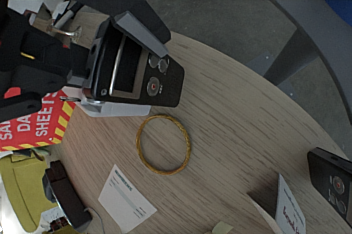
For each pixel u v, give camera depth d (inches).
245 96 4.22
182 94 5.12
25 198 18.84
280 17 29.37
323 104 26.19
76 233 70.37
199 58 4.79
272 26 31.22
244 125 4.27
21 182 19.54
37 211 20.85
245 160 4.27
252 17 33.60
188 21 42.79
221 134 4.60
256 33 33.87
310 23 3.90
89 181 8.41
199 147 4.93
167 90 4.04
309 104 28.57
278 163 3.78
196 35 41.97
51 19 5.71
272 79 21.64
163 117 5.14
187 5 42.49
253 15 33.34
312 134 3.22
